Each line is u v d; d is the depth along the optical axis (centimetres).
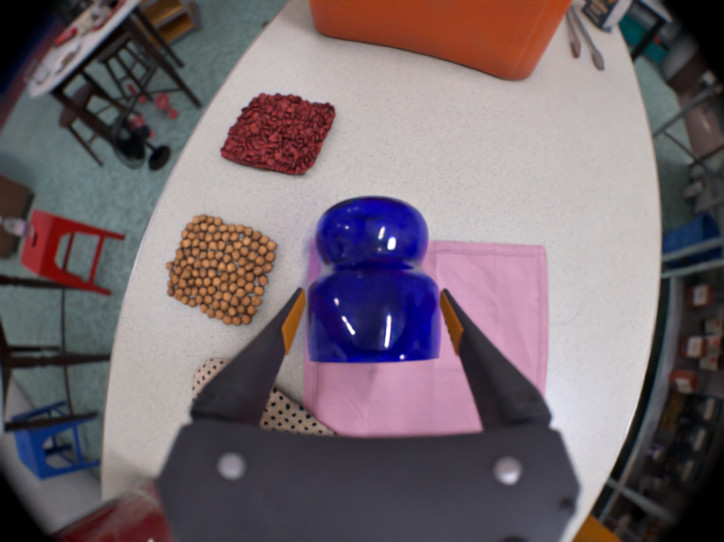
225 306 23.6
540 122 25.9
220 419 7.9
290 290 24.5
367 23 25.2
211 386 8.8
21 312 124.9
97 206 130.3
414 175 25.5
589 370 21.7
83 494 84.6
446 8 20.4
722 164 65.6
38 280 86.6
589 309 22.6
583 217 24.0
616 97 26.2
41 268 77.6
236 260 24.5
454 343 13.5
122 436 23.0
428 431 21.9
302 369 23.4
